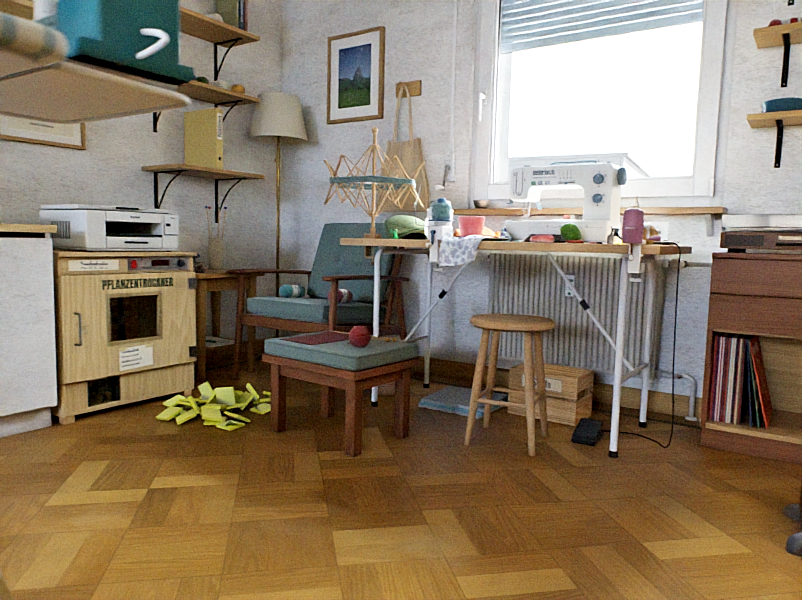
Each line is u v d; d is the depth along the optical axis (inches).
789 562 57.00
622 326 82.28
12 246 83.72
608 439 91.82
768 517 66.45
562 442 89.91
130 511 64.18
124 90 24.12
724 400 88.45
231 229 143.31
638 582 52.99
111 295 96.13
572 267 110.00
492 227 123.65
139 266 100.42
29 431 89.04
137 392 101.96
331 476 74.94
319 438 89.06
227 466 77.37
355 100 139.68
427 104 130.14
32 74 22.00
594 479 76.02
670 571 54.91
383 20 134.92
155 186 125.89
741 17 97.06
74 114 29.27
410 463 79.95
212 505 66.08
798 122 91.66
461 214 121.00
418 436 91.06
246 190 146.16
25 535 58.58
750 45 96.64
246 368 135.11
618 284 105.65
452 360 131.00
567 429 96.29
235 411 101.74
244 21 132.21
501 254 117.48
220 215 140.37
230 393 99.83
